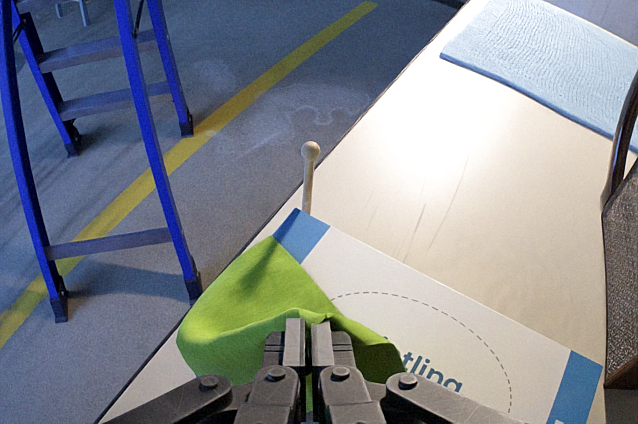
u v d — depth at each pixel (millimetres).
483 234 401
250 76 1984
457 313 277
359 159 451
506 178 450
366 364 190
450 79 557
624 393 302
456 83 552
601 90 585
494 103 533
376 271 293
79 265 1313
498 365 254
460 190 434
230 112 1816
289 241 304
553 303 358
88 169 1575
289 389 119
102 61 2044
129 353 1152
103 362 1123
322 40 2224
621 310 324
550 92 557
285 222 314
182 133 1688
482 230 404
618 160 410
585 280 374
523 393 242
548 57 625
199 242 1409
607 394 302
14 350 1096
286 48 2154
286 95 1907
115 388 1081
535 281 372
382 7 2534
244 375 216
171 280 1314
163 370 303
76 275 1289
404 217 408
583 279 375
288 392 118
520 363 255
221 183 1571
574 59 635
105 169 1580
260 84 1949
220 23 2300
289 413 102
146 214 1463
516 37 653
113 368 1117
